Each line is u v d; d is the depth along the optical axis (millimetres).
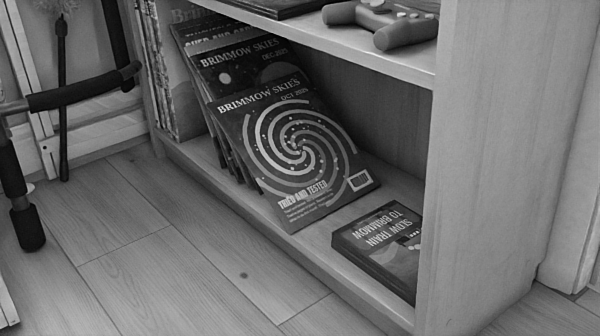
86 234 1079
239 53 1089
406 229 876
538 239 843
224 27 1107
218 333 855
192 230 1075
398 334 812
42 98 995
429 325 727
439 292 709
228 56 1077
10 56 1102
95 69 1272
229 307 900
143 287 948
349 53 653
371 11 670
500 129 649
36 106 991
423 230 659
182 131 1196
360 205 983
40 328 880
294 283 940
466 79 569
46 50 1192
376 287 811
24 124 1215
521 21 591
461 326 790
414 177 1051
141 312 899
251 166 949
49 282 969
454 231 673
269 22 754
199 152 1167
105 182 1235
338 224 940
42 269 998
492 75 595
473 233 706
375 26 670
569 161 801
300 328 857
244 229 1071
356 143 1158
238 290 932
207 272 973
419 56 613
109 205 1159
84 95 1038
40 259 1022
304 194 960
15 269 1002
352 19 703
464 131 603
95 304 919
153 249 1032
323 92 1186
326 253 879
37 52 1182
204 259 1002
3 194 1212
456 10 517
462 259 714
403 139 1043
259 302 907
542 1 601
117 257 1017
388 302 785
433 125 589
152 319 886
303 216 941
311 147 1009
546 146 740
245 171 1034
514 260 817
